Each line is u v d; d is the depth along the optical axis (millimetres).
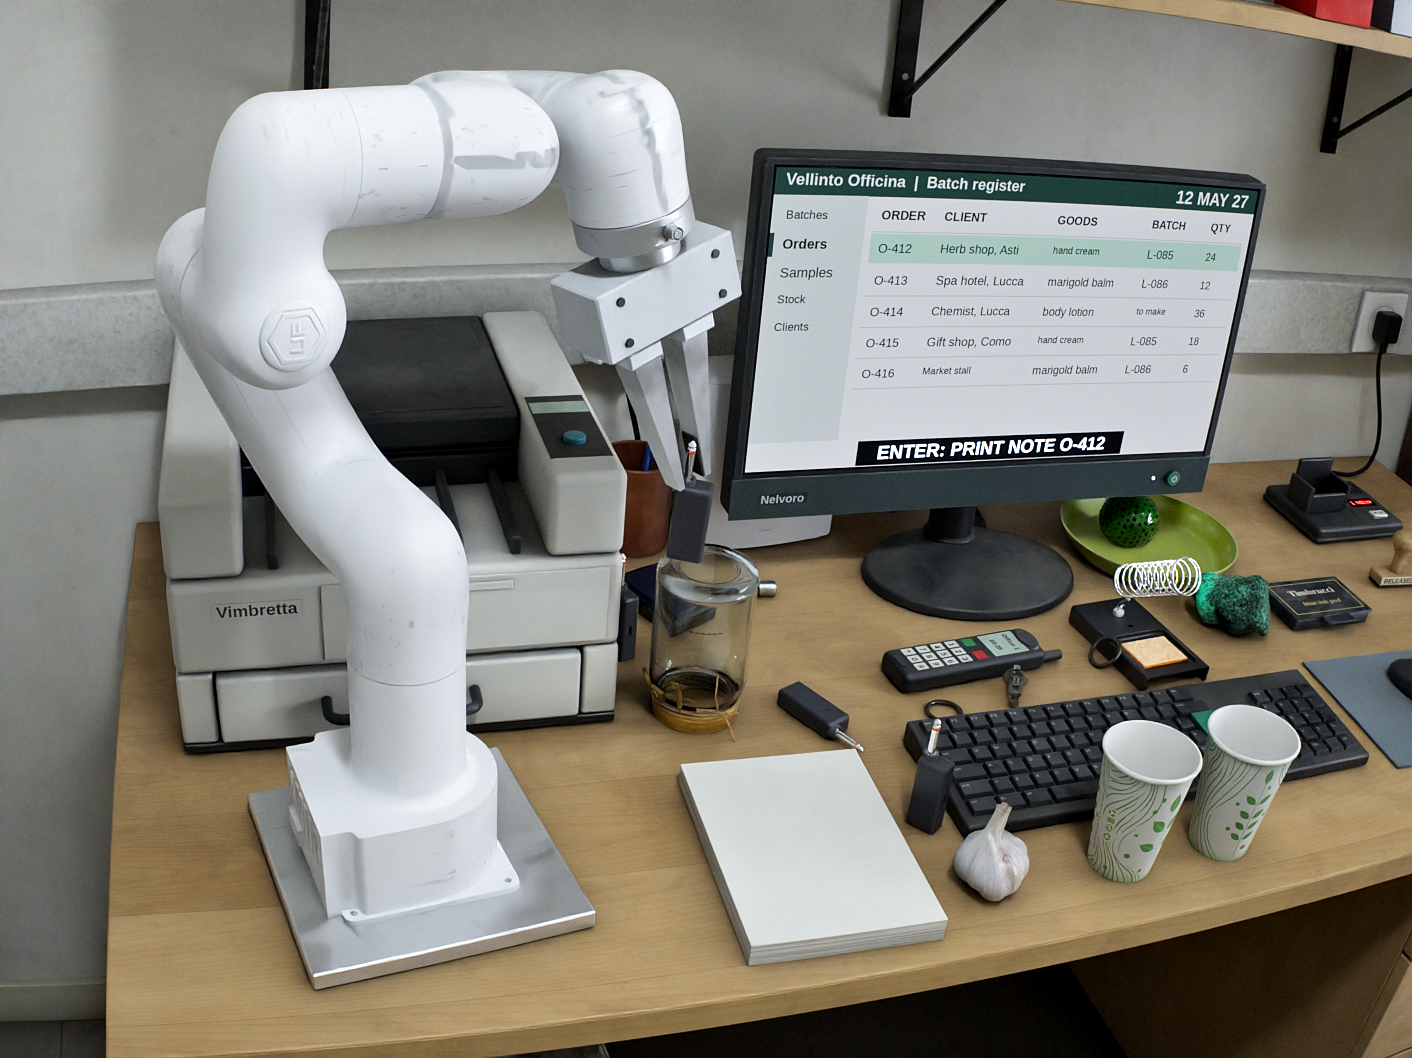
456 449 1243
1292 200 1701
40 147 1287
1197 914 1082
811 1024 1925
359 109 767
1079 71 1545
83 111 1284
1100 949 1065
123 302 1346
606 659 1214
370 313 1424
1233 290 1438
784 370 1343
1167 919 1073
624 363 959
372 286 1412
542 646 1192
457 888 1012
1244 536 1657
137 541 1446
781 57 1453
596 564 1169
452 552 921
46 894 1686
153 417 1450
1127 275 1395
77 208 1327
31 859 1657
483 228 1456
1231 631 1452
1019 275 1362
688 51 1425
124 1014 898
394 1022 927
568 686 1211
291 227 759
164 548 1067
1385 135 1693
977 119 1542
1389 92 1664
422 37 1347
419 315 1439
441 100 798
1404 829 1175
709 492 1041
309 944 961
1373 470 1871
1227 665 1401
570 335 955
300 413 955
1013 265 1356
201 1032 895
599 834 1119
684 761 1209
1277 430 1866
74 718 1585
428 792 988
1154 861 1130
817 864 1076
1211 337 1458
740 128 1478
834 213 1283
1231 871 1121
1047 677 1361
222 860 1047
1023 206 1329
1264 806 1104
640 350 956
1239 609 1422
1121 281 1396
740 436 1362
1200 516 1639
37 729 1578
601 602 1185
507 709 1206
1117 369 1444
